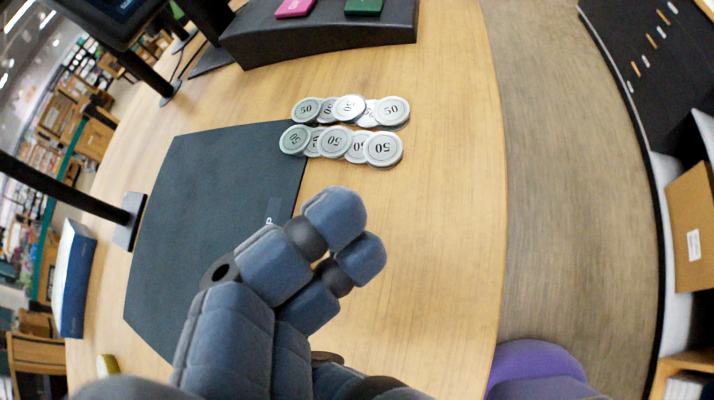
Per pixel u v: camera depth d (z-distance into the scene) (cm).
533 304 82.7
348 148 17.7
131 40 15.0
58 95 155.2
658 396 35.0
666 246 57.2
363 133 18.1
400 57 20.7
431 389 11.8
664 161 65.8
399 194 16.4
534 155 101.8
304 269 6.6
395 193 16.5
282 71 25.0
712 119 30.1
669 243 56.3
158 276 20.4
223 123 25.0
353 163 17.6
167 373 16.8
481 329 12.3
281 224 17.9
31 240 135.9
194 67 33.7
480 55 18.4
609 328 66.3
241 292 5.4
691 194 44.3
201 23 27.7
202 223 20.5
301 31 21.2
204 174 22.6
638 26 55.7
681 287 45.1
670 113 51.4
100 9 10.7
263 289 6.1
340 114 19.0
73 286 23.8
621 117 90.4
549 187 95.2
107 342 21.0
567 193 91.5
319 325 7.5
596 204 85.1
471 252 13.9
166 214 22.8
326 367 6.9
